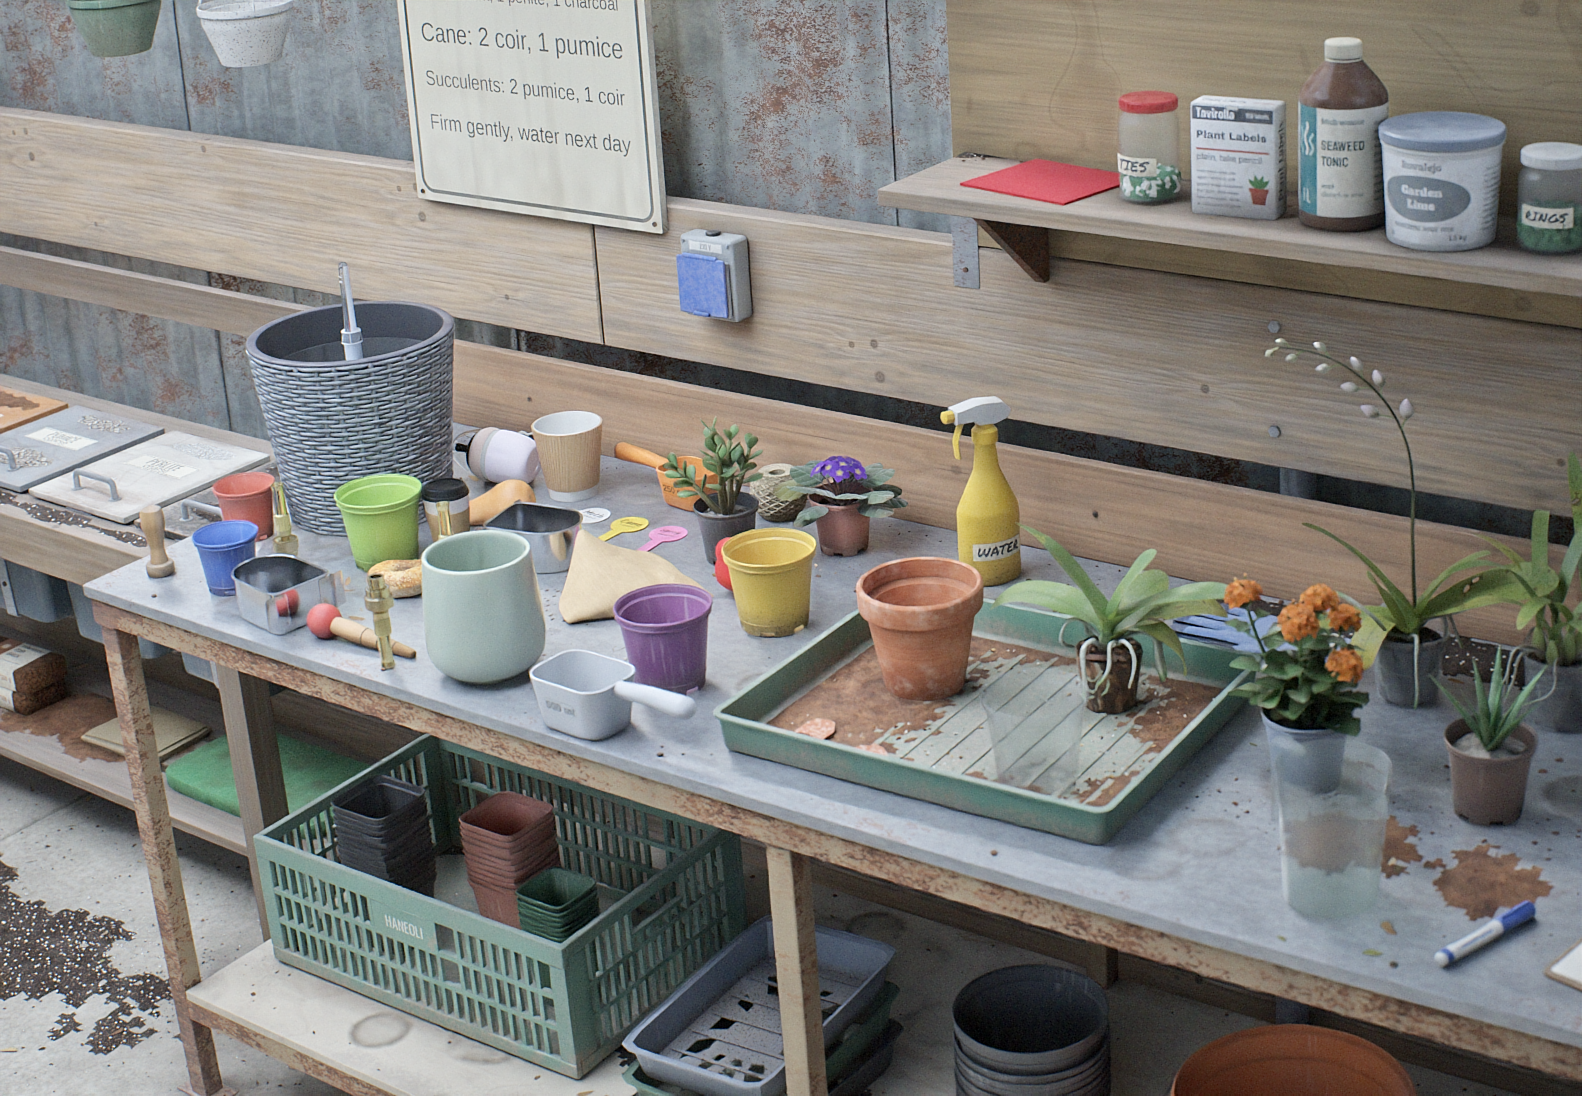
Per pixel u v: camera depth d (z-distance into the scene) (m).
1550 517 2.934
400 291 3.814
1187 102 2.933
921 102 3.289
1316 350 2.927
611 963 3.191
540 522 3.283
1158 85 2.949
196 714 4.276
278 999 3.361
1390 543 2.910
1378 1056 2.742
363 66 3.870
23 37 4.391
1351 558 2.946
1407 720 2.690
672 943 3.306
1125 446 3.262
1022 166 3.036
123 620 3.188
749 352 3.437
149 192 4.112
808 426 3.376
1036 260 3.074
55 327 4.563
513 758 2.805
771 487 3.319
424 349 3.305
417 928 3.243
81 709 4.299
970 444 3.226
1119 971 3.503
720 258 3.364
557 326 3.638
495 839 3.407
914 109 3.293
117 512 3.737
